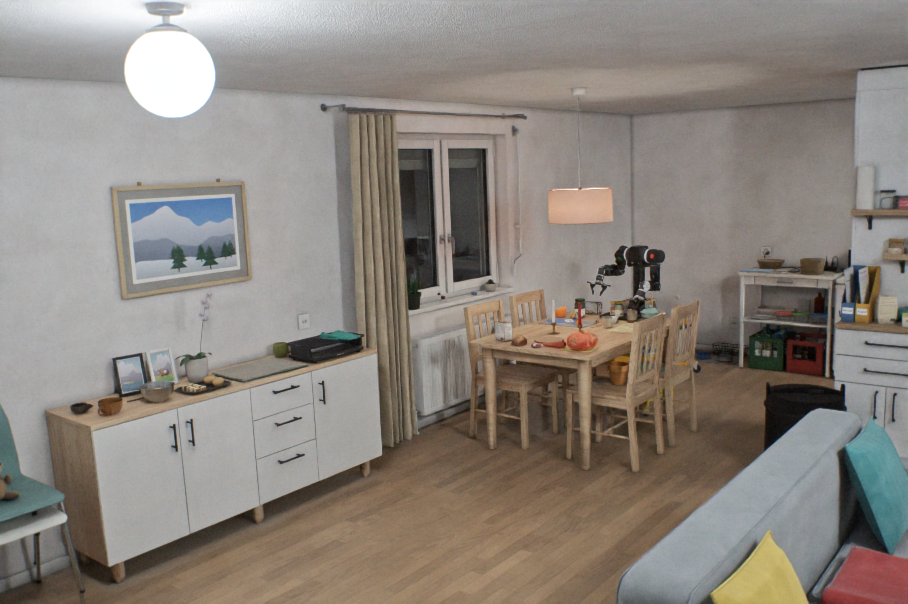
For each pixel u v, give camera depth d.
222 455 4.118
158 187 4.201
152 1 2.279
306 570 3.861
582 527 4.209
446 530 4.242
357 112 5.010
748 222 7.627
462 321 6.303
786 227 7.414
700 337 8.100
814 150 7.159
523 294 6.127
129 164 4.091
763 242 7.567
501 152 6.616
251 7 2.428
